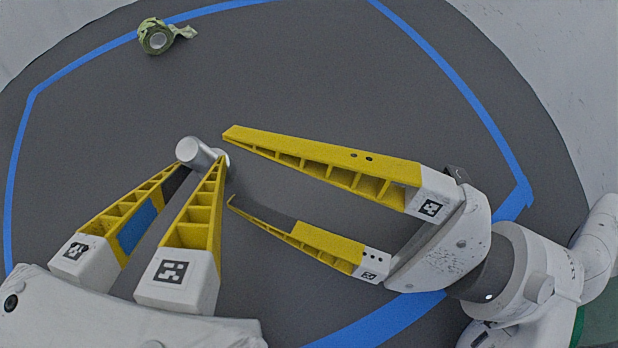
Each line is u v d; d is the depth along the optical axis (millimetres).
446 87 332
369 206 233
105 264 62
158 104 275
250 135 127
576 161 295
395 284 133
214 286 66
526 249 79
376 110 291
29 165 217
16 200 187
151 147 247
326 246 151
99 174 226
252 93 289
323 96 294
